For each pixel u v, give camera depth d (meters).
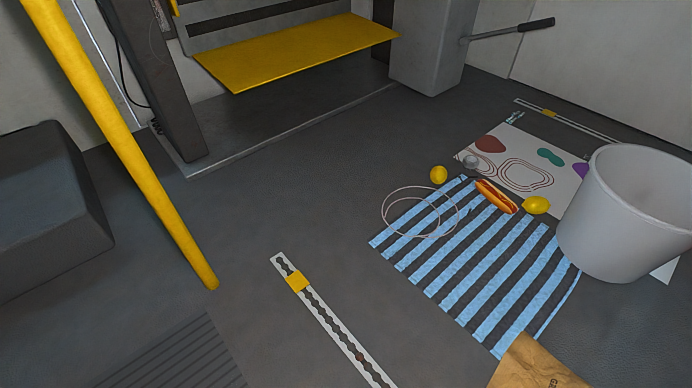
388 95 1.400
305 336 0.674
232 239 0.854
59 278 0.768
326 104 1.299
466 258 0.804
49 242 0.708
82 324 0.688
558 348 0.651
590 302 0.721
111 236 0.820
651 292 0.735
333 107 1.282
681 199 0.716
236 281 0.766
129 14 0.723
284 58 1.087
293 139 1.172
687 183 0.702
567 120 1.253
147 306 0.720
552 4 1.230
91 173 1.046
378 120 1.259
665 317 0.692
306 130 1.212
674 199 0.730
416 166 1.062
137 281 0.765
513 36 1.395
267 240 0.851
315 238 0.856
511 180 1.012
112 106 0.414
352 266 0.795
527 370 0.604
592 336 0.667
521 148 1.129
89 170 1.056
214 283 0.740
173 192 0.980
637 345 0.651
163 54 0.816
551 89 1.385
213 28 1.096
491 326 0.682
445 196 0.958
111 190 0.988
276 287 0.755
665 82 1.079
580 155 1.102
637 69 1.123
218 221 0.898
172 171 1.050
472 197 0.955
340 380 0.614
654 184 0.759
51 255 0.727
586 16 1.165
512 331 0.674
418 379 0.614
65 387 0.599
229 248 0.833
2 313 0.703
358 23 1.326
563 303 0.721
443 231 0.865
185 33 1.048
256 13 1.166
